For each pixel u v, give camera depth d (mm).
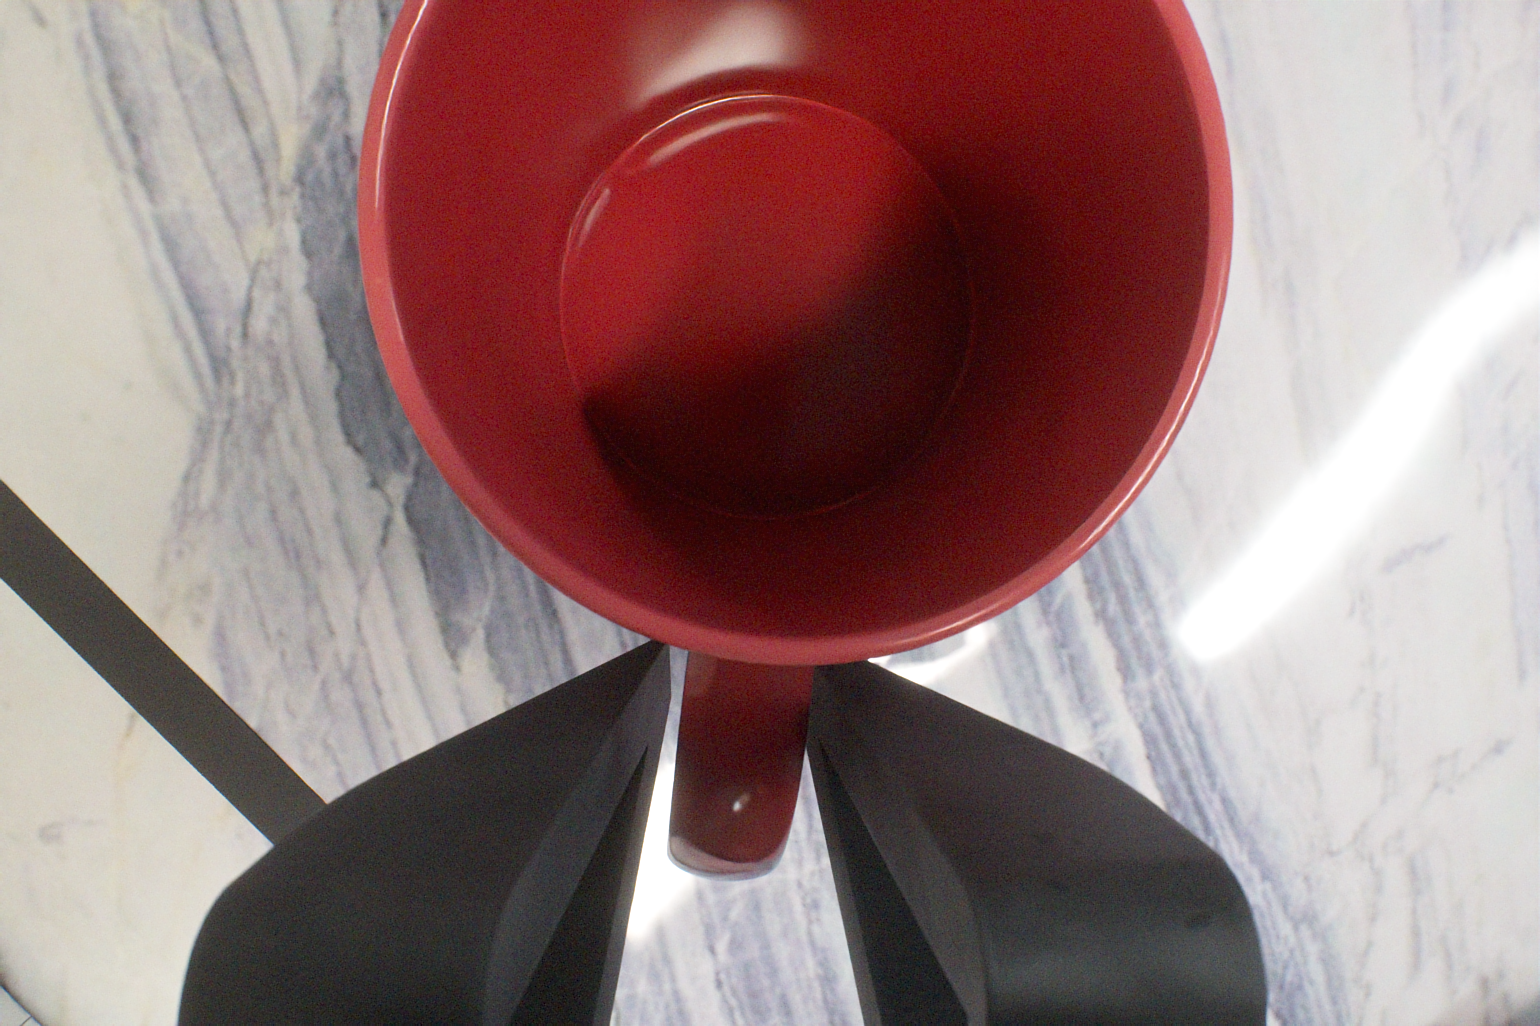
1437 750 209
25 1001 199
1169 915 70
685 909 204
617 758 108
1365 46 191
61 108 180
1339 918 212
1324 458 200
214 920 68
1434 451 201
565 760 95
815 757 132
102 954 199
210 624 192
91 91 180
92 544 189
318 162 183
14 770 193
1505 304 199
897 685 117
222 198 183
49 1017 200
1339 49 191
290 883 71
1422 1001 216
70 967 199
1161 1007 69
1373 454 201
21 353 185
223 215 184
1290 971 213
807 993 208
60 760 194
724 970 206
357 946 67
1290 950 212
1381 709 207
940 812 83
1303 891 211
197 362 186
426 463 191
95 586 190
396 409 189
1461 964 215
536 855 78
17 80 179
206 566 191
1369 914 212
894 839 92
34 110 180
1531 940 215
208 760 195
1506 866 213
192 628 192
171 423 187
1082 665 203
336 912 69
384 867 74
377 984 66
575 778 91
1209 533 201
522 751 97
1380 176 194
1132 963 69
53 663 191
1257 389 198
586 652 197
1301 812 209
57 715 193
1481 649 207
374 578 193
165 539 190
